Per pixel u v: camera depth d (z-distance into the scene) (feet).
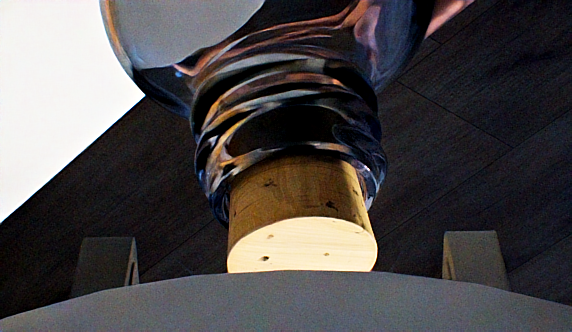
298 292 0.247
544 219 5.464
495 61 4.674
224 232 5.299
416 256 5.576
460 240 0.355
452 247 0.352
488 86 4.775
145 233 5.249
